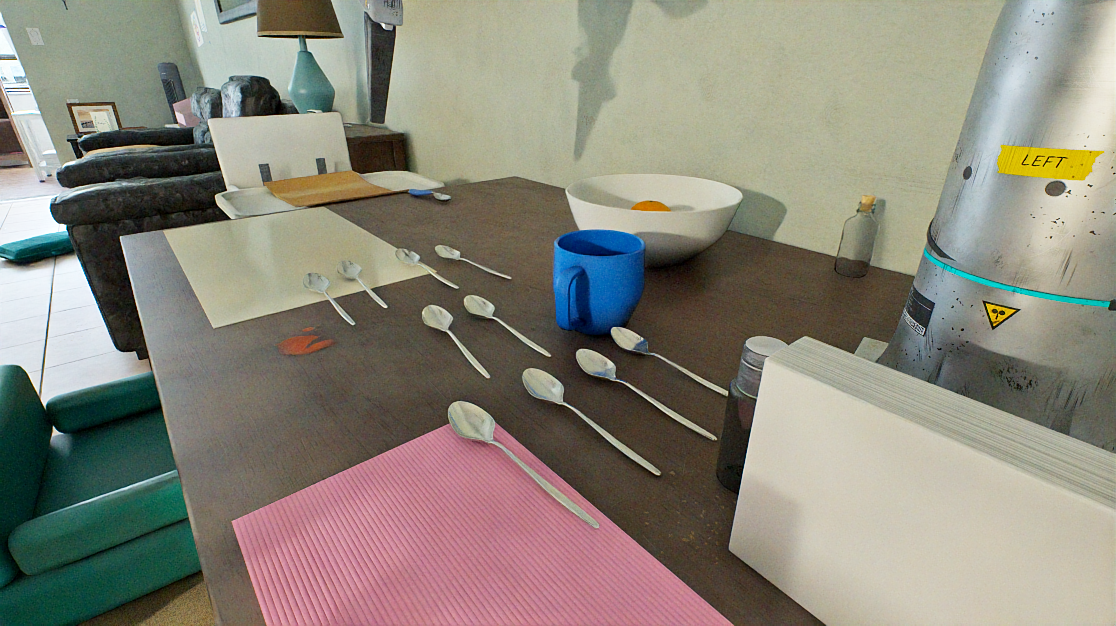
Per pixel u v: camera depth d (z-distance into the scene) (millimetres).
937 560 202
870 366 233
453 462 351
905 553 211
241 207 1069
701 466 354
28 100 5707
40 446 635
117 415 724
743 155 832
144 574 560
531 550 287
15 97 5638
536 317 563
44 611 515
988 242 307
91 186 1750
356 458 361
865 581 229
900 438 201
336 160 1464
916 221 673
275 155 1366
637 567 277
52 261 2937
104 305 1791
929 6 604
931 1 602
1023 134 283
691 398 426
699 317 563
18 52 3901
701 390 436
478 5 1249
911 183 666
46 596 512
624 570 276
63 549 506
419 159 1707
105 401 709
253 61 2968
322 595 263
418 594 263
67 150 4239
